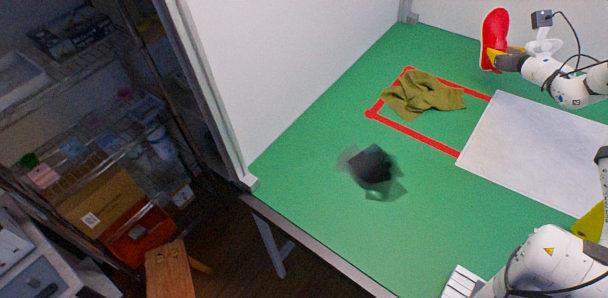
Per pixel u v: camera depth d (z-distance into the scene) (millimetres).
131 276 1586
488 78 1228
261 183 1040
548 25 895
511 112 1121
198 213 1998
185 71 728
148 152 1722
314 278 1710
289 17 921
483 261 841
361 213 949
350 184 1010
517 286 535
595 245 462
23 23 1098
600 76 698
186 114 1810
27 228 1167
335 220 943
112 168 1348
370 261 866
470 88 1206
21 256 1084
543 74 877
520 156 1015
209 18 720
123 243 1743
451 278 785
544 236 488
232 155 927
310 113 1202
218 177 1952
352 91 1251
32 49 1148
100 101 1411
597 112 1090
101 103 1418
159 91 1532
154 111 1313
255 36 851
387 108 1183
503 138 1060
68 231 1221
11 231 1035
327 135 1133
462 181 982
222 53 791
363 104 1205
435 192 968
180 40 645
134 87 1475
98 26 1064
